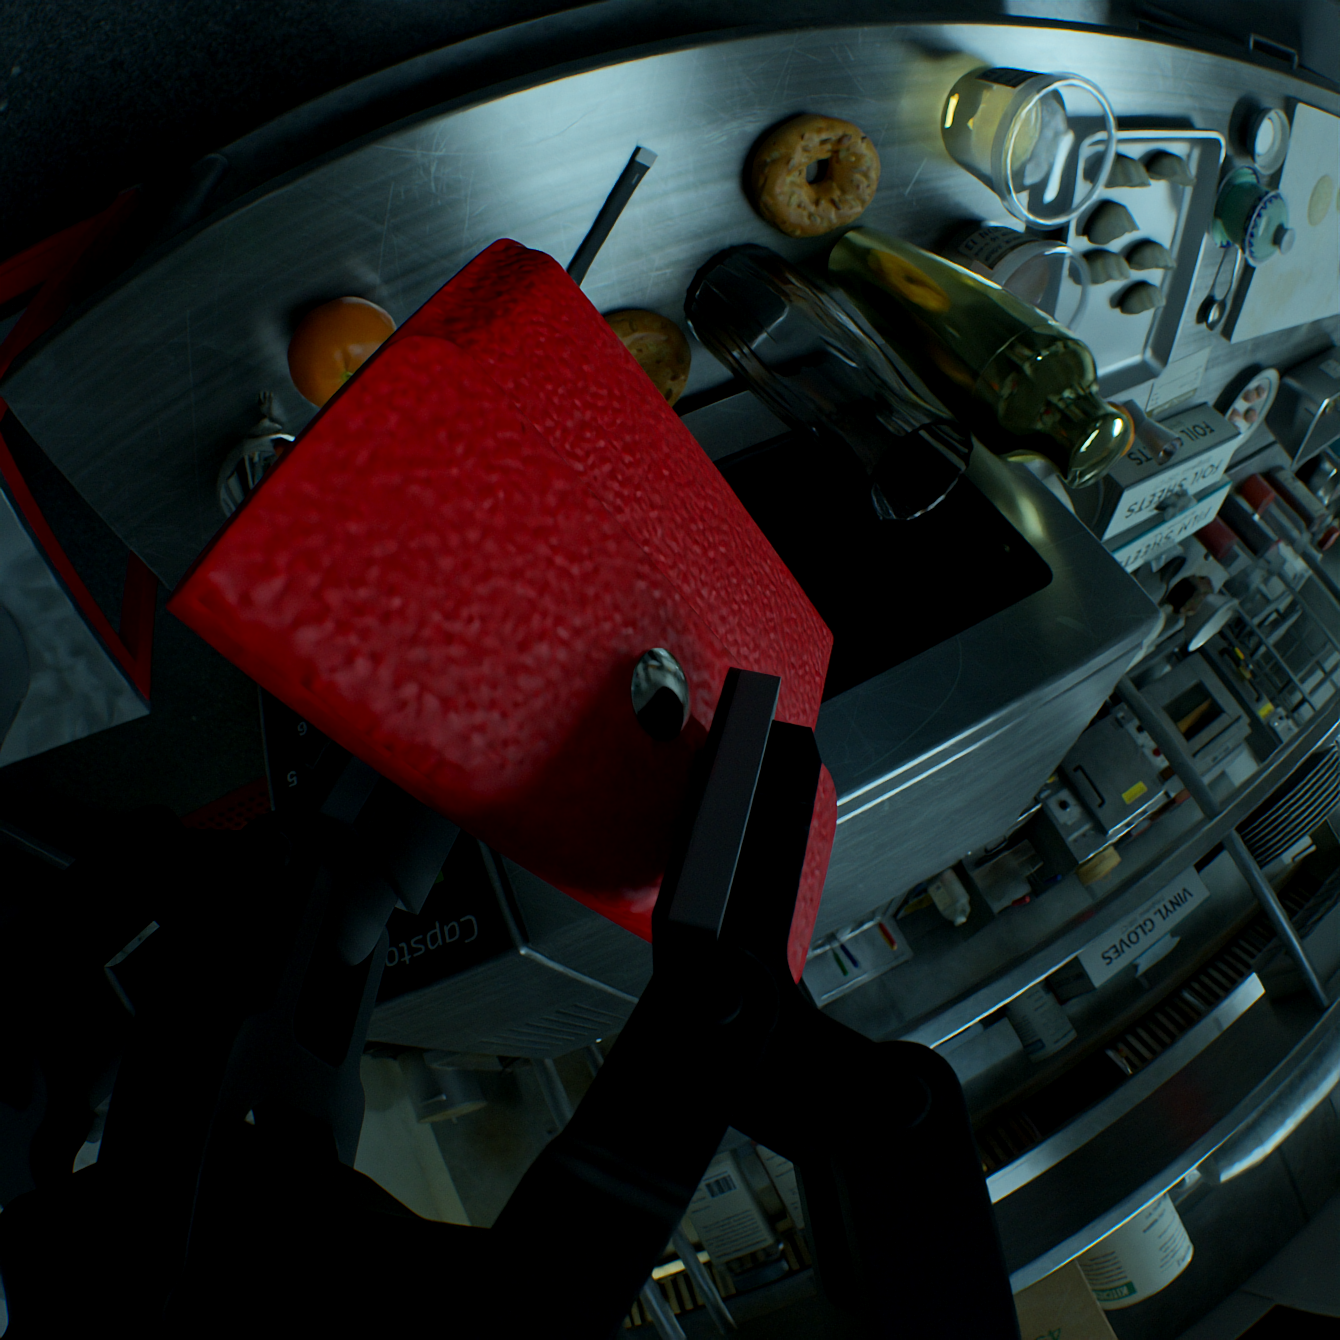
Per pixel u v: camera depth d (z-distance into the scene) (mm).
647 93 315
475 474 77
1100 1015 2996
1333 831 2474
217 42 624
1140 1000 2936
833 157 372
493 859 344
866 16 324
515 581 80
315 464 61
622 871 88
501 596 78
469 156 308
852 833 388
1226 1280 1301
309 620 60
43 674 505
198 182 533
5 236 636
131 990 71
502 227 350
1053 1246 560
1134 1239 577
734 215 400
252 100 738
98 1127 58
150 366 307
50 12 371
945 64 345
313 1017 74
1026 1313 515
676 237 399
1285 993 779
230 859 67
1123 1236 586
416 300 363
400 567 68
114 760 1629
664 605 100
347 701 64
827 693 362
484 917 326
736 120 346
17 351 389
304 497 60
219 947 60
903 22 314
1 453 371
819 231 401
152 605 684
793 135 347
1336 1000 607
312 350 314
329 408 63
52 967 54
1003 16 338
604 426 101
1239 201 469
